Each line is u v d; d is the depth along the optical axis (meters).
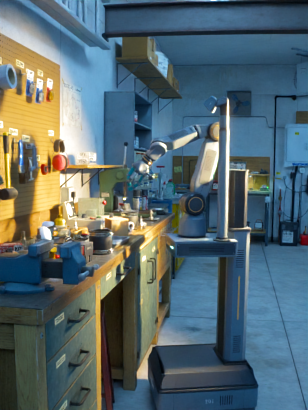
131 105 4.404
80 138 3.826
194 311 4.584
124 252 2.457
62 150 3.120
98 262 2.121
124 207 3.989
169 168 8.762
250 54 7.855
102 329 2.436
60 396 1.654
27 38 2.796
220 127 2.498
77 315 1.827
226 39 6.935
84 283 1.819
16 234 2.675
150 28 4.329
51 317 1.495
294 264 6.803
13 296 1.552
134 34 4.344
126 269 2.629
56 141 3.032
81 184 3.885
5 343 1.482
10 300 1.505
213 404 2.567
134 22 4.346
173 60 8.440
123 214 3.185
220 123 2.495
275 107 8.574
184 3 4.226
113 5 4.297
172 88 6.470
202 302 4.890
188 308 4.681
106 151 4.478
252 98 8.678
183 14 4.272
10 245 2.313
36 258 1.591
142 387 2.979
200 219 2.642
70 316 1.749
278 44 7.136
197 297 5.076
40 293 1.596
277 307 4.714
